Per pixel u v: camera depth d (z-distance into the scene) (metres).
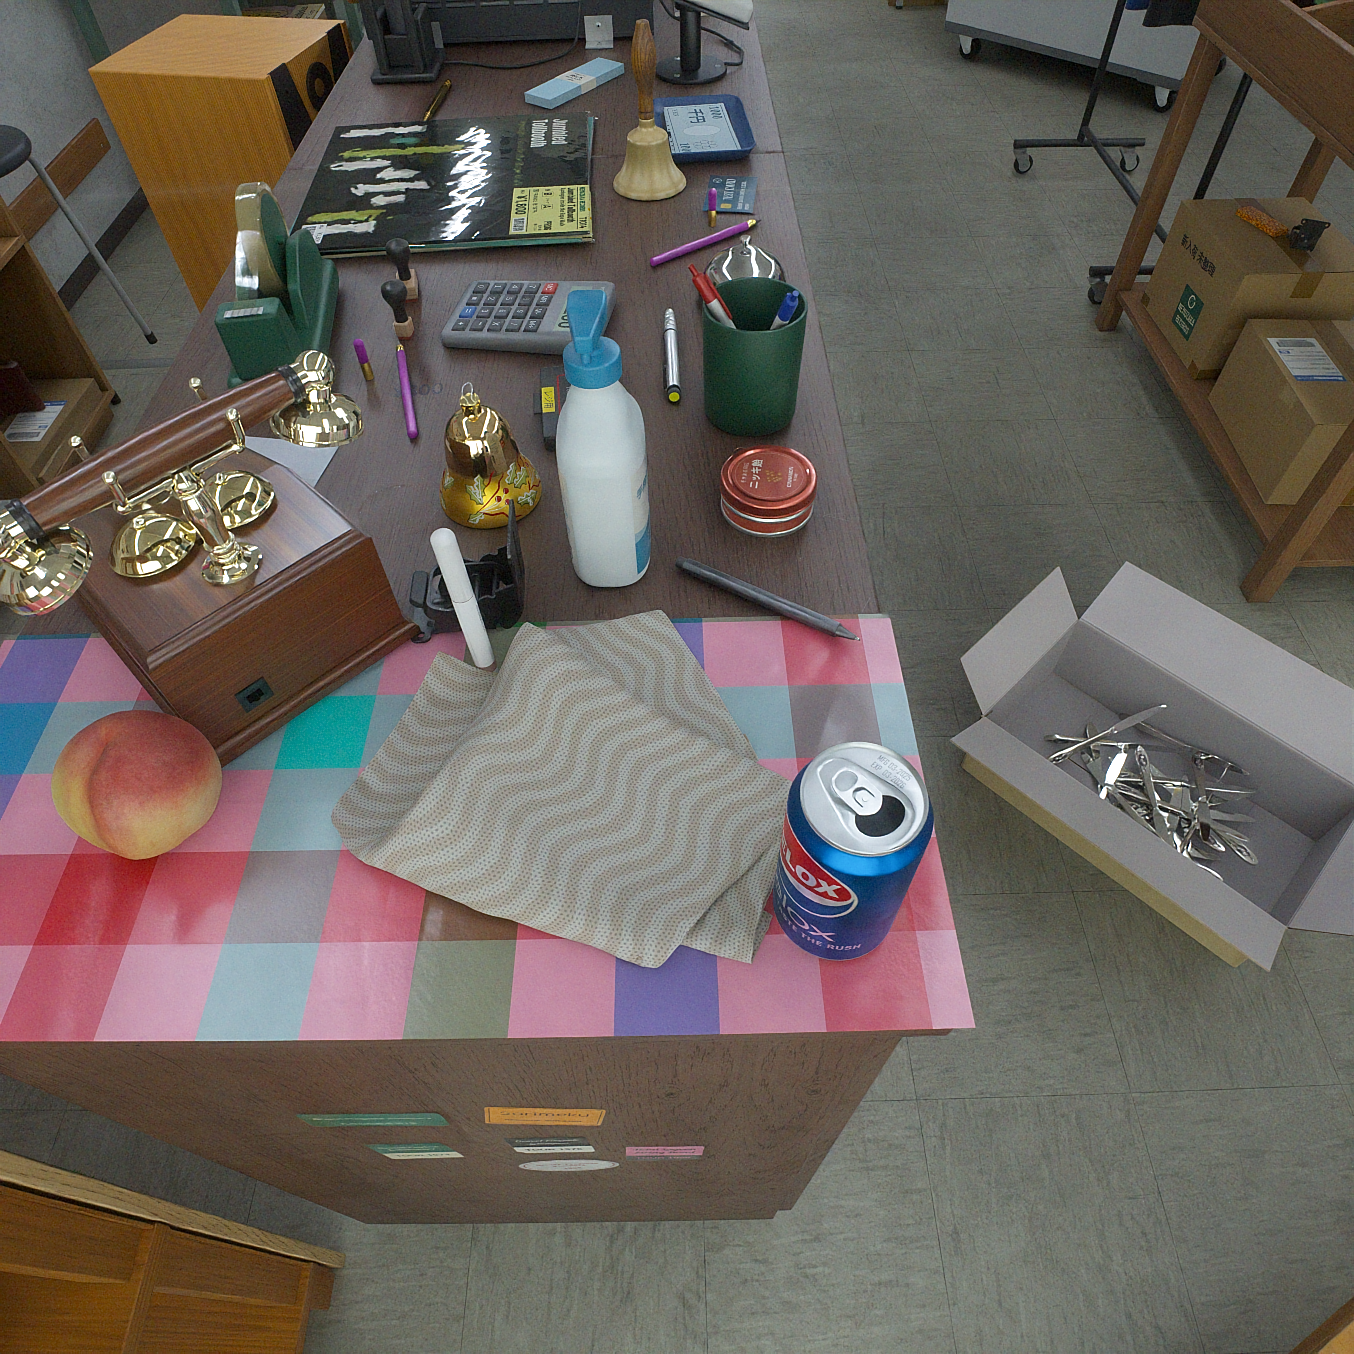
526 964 0.465
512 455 0.650
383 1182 0.889
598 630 0.588
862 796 0.386
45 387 2.120
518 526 0.669
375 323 0.845
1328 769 1.374
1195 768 1.511
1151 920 1.398
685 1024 0.445
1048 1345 1.072
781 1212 1.168
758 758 0.536
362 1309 1.110
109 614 0.493
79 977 0.465
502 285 0.850
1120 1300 1.098
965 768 1.565
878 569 1.873
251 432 0.747
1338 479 1.540
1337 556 1.708
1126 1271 1.116
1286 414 1.732
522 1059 0.527
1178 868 1.258
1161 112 3.273
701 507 0.678
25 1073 0.550
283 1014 0.452
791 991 0.454
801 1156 0.796
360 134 1.084
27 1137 1.237
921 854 0.382
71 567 0.422
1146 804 1.502
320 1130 0.686
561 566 0.643
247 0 3.587
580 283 0.845
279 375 0.466
